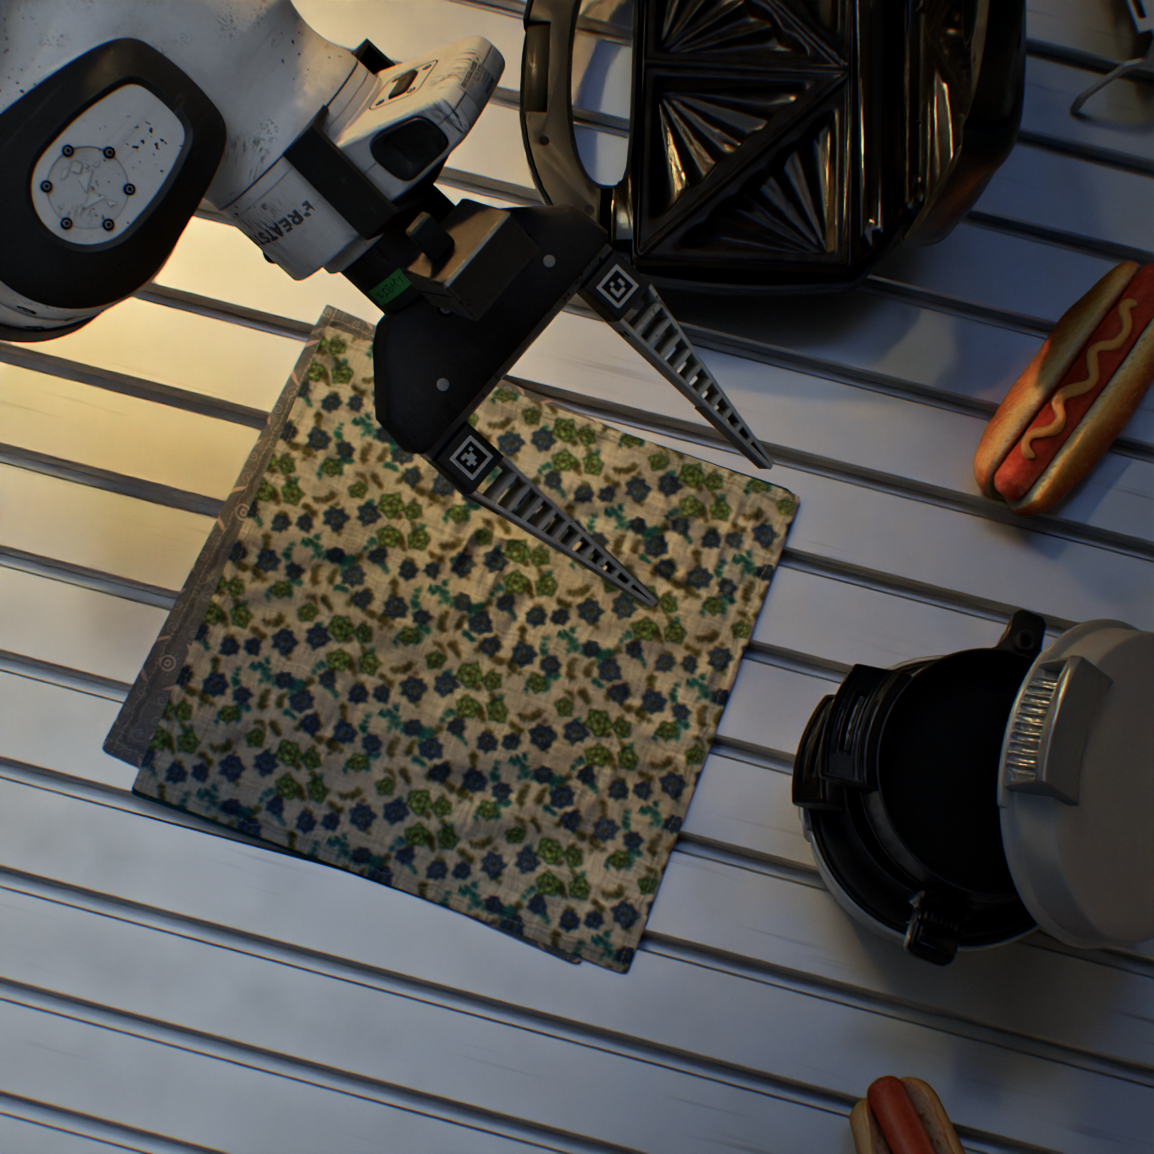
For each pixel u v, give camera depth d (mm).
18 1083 1452
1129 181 1604
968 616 1531
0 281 1211
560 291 1306
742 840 1494
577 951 1473
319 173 1234
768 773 1505
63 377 1559
